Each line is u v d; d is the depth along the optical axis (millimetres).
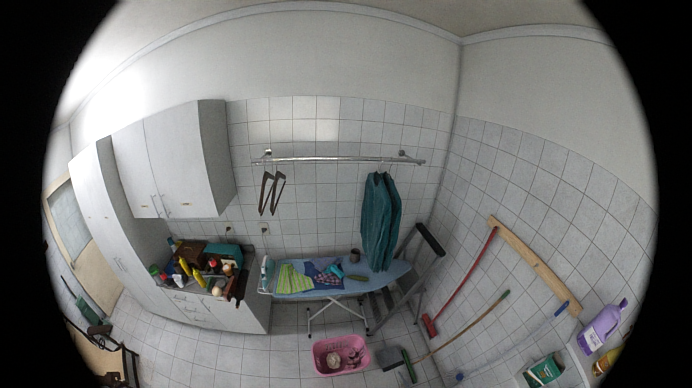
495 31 541
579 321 236
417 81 1030
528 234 668
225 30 622
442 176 1437
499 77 698
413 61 953
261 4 562
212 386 816
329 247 1603
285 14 670
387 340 1584
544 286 517
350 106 1062
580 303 271
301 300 1960
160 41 437
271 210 788
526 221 686
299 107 1008
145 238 865
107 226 548
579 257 345
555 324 374
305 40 796
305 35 778
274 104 966
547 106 457
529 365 388
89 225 445
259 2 539
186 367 855
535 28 283
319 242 1554
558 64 288
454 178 1289
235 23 616
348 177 1306
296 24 725
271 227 1392
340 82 974
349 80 976
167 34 424
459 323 1123
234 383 941
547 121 484
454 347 1107
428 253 1665
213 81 784
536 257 591
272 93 928
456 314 1180
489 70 751
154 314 1174
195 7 338
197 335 1240
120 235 622
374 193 1093
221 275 1154
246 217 1305
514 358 537
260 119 991
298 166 1197
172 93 714
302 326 1676
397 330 1688
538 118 534
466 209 1173
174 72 642
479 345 858
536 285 569
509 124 733
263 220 1348
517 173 734
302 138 1110
